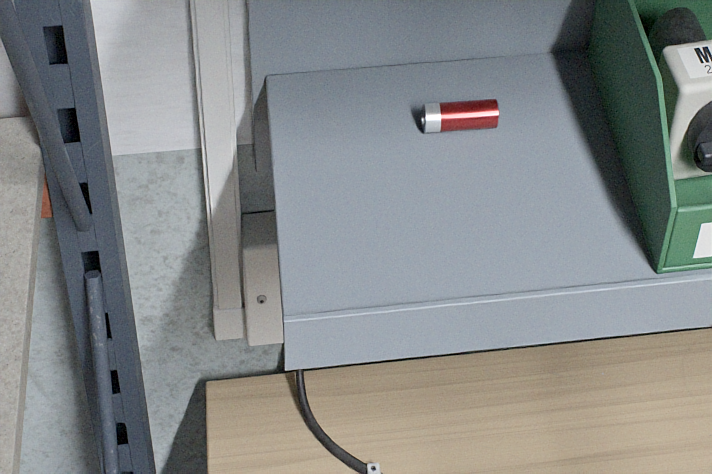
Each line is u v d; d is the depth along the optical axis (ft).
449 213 2.310
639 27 2.251
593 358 3.141
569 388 3.082
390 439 2.978
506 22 2.539
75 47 2.298
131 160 2.688
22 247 2.280
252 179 2.768
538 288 2.204
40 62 2.308
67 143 2.438
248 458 2.937
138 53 2.520
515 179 2.368
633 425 3.019
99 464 3.052
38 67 2.314
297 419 3.007
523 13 2.531
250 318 2.893
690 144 2.261
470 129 2.434
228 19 2.448
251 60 2.513
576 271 2.231
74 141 2.559
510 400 3.056
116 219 2.624
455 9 2.502
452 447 2.969
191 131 2.661
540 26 2.557
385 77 2.538
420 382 3.083
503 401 3.054
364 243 2.260
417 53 2.557
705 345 3.174
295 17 2.462
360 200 2.325
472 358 3.132
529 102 2.502
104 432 2.752
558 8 2.535
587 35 2.588
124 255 2.750
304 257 2.236
